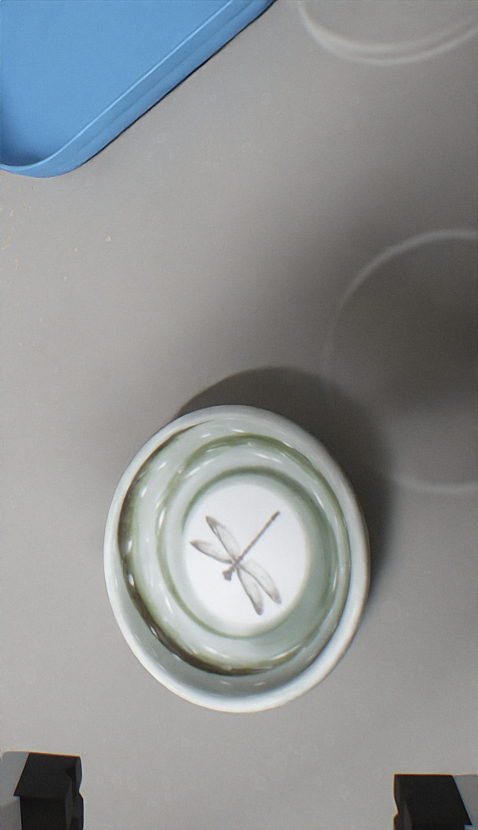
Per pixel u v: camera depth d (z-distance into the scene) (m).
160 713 0.313
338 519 0.272
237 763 0.289
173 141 0.370
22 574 0.373
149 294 0.360
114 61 0.400
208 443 0.309
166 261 0.358
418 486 0.270
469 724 0.244
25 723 0.353
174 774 0.303
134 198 0.377
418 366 0.279
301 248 0.317
